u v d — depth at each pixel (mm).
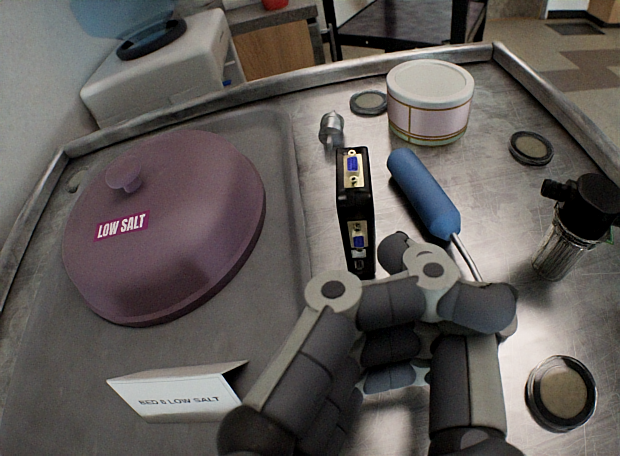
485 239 274
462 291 118
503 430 97
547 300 229
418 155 350
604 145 279
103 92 608
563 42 2286
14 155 454
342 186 209
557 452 164
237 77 920
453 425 101
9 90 445
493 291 113
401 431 197
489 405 102
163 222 262
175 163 305
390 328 143
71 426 224
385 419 204
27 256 372
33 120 504
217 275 278
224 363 238
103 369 255
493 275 253
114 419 225
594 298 220
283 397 93
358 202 202
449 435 99
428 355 147
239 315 269
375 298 123
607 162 277
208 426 216
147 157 323
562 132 337
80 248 267
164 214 266
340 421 141
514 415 187
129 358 258
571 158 311
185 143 325
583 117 306
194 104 463
